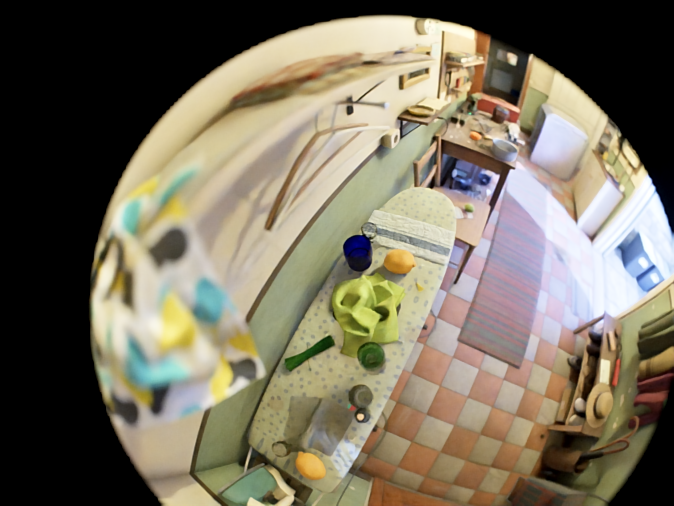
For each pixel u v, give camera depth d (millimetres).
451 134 1221
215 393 233
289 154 409
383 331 698
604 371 1028
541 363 1520
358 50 301
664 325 528
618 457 582
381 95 540
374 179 855
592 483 667
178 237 122
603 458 727
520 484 1207
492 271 1761
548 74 1185
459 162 1838
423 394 1494
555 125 1563
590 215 1705
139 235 101
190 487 319
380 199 1010
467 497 1218
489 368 1532
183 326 137
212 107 167
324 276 864
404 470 1323
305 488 576
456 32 483
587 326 1389
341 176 646
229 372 261
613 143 1047
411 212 874
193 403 193
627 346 992
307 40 176
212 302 193
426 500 1159
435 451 1361
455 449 1359
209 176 126
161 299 119
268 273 557
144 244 100
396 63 250
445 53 598
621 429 708
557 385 1453
